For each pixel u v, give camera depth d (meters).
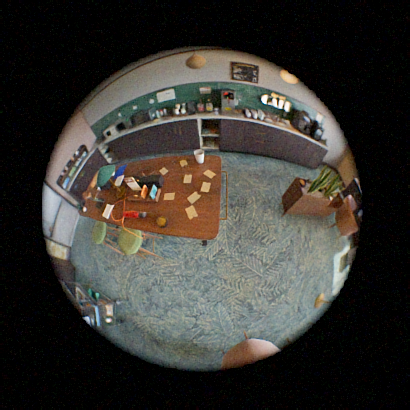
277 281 1.230
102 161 2.505
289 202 1.371
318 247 1.289
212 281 1.374
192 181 0.969
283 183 1.946
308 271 1.160
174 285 1.378
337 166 1.860
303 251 1.339
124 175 1.131
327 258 1.133
